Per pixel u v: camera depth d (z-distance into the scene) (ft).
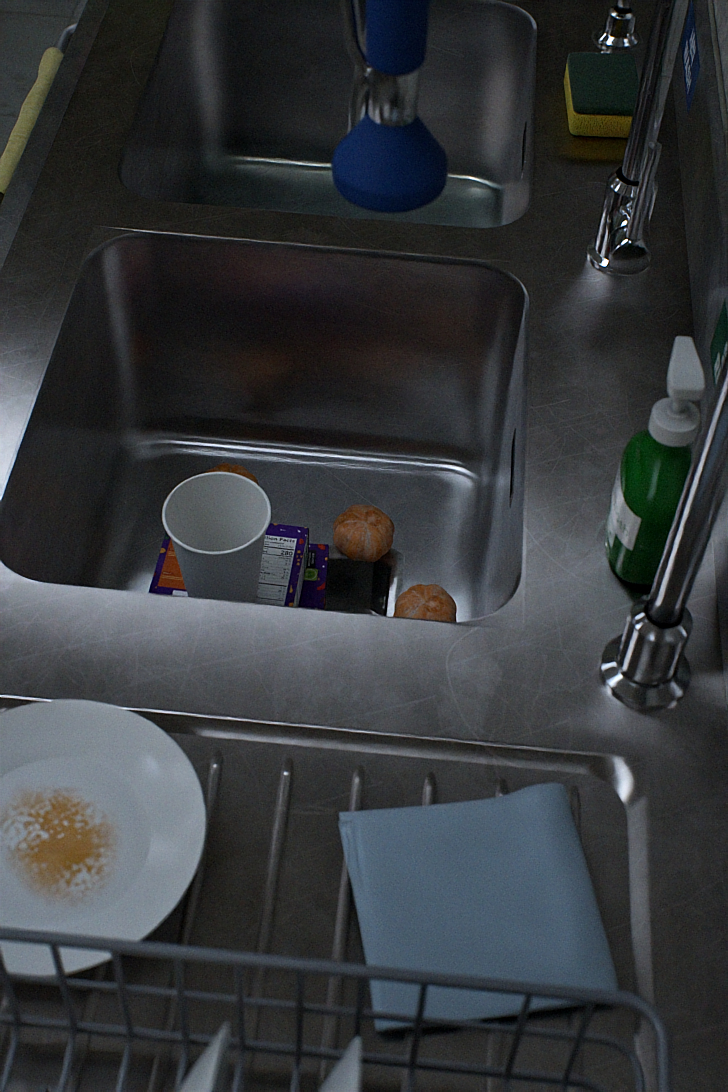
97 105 4.562
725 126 3.961
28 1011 2.673
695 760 3.044
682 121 4.478
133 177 4.538
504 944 2.752
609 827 2.962
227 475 3.852
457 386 4.480
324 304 4.284
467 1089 2.604
